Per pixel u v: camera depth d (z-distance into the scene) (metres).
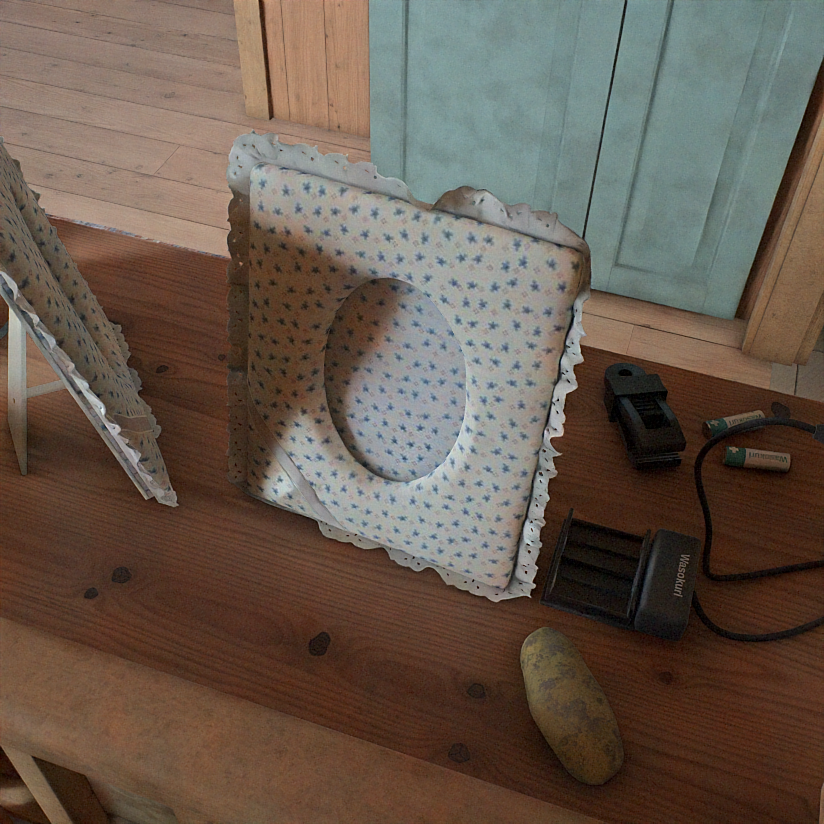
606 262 2.158
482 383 0.589
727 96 1.814
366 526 0.693
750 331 2.056
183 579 0.687
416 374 0.627
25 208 0.685
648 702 0.631
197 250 2.297
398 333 0.616
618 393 0.775
